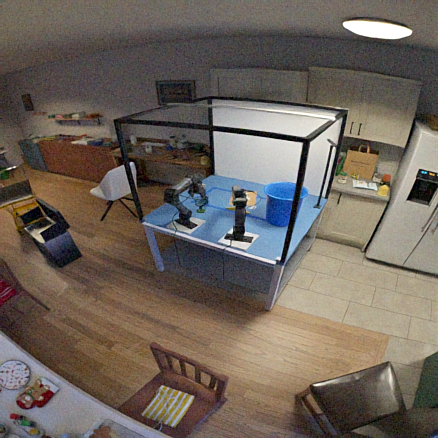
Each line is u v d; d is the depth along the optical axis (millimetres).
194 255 2727
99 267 2887
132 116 1761
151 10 946
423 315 2184
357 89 2103
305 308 2390
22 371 1166
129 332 2195
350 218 2803
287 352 2008
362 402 1207
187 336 2172
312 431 1387
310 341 2085
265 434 1399
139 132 4006
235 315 2357
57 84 3980
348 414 1157
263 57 2518
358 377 1363
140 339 2137
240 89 2345
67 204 4048
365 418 1114
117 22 1164
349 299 2444
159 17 1150
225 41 2529
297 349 2027
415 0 501
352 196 2615
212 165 2913
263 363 1932
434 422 709
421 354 1831
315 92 2298
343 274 2729
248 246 1981
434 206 2083
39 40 1293
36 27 890
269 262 1861
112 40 2078
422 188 2107
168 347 2076
